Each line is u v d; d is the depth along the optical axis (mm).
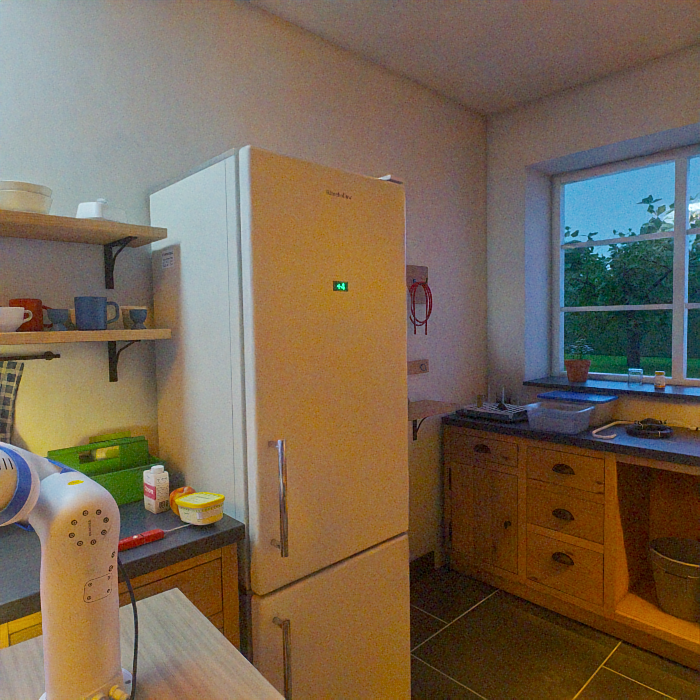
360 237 1519
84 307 1385
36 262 1501
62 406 1559
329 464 1459
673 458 1990
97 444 1464
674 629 2068
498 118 3063
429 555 2822
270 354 1310
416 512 2752
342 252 1471
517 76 2603
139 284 1708
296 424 1374
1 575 1033
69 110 1550
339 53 2288
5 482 614
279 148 2080
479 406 2796
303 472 1395
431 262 2784
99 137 1610
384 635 1641
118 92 1646
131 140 1678
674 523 2460
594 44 2310
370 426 1570
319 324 1420
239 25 1939
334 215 1447
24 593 962
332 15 2058
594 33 2220
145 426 1735
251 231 1264
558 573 2375
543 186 3118
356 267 1511
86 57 1578
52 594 662
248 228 1266
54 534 647
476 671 2044
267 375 1305
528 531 2476
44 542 651
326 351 1440
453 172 2900
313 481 1420
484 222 3132
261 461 1300
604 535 2215
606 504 2202
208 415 1462
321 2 1973
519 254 3007
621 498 2263
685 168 2669
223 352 1382
